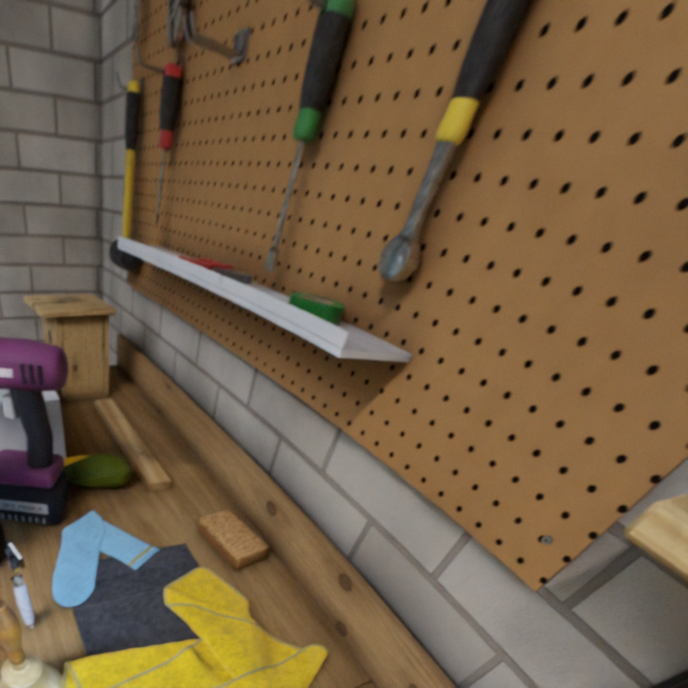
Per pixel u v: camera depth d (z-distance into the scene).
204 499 0.728
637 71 0.173
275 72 0.383
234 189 0.503
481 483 0.328
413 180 0.298
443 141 0.250
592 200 0.207
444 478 0.360
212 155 0.522
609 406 0.232
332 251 0.396
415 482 0.391
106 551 0.607
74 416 0.898
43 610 0.527
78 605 0.534
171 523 0.672
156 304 0.876
